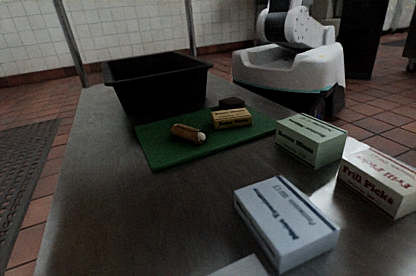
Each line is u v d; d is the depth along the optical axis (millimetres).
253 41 3851
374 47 1759
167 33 3274
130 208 423
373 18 1678
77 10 2755
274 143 582
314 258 312
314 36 1167
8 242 717
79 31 2852
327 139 452
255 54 1217
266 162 514
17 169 1095
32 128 1537
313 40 1172
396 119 1239
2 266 643
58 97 2179
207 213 398
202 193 443
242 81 1256
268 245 303
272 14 1066
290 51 1452
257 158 530
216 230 365
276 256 288
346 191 416
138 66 1214
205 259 324
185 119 728
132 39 3129
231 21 3566
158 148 583
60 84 2669
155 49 3302
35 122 1646
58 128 1507
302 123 521
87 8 2785
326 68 975
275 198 359
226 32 3613
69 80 2818
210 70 2625
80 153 618
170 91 858
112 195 458
